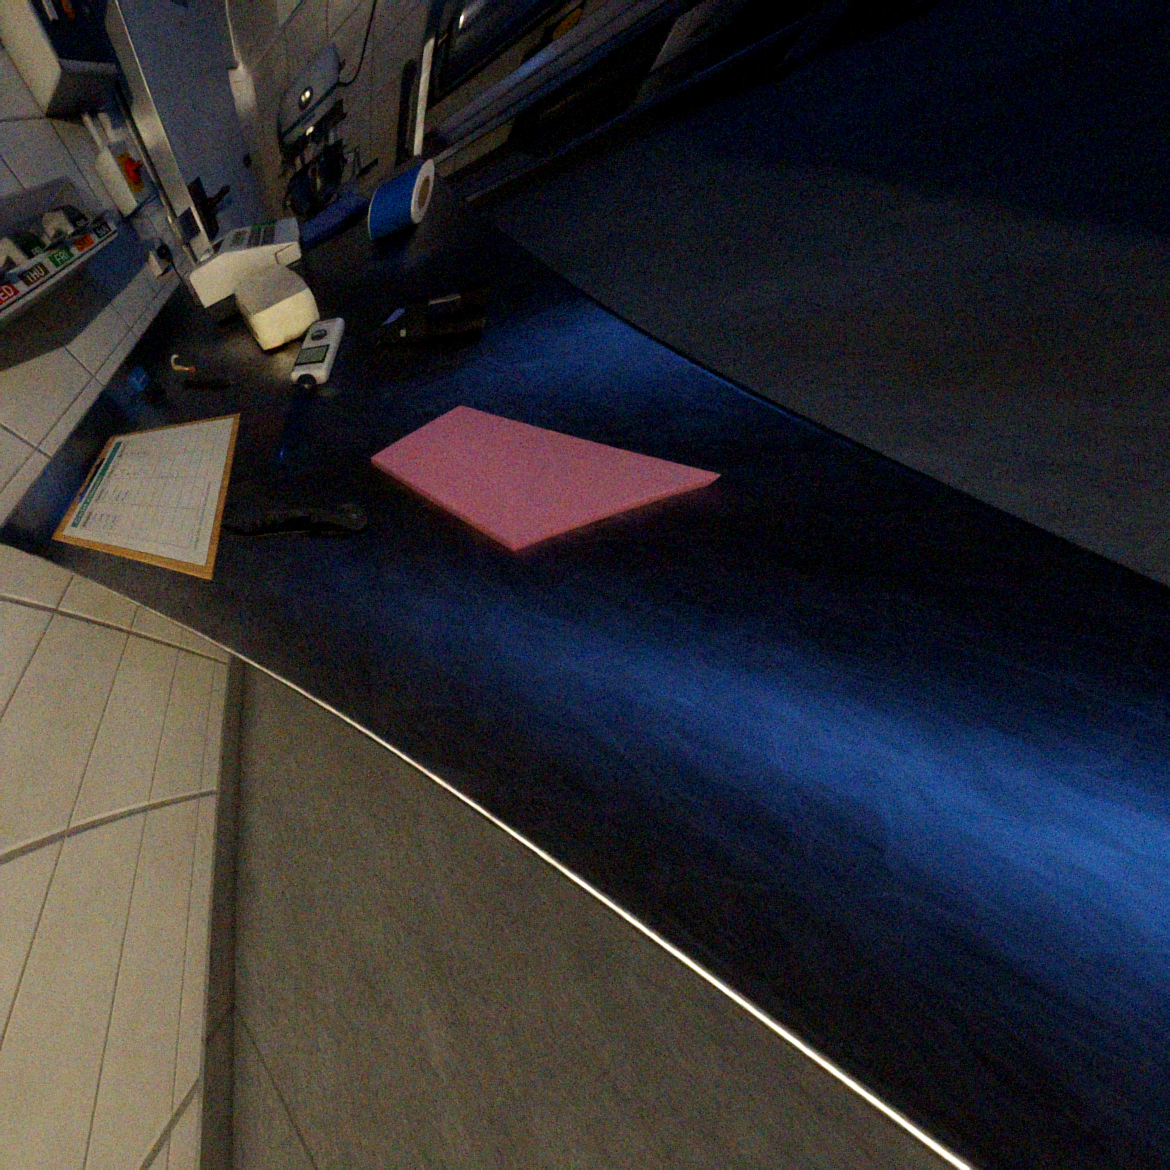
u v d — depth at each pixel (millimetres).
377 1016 572
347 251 501
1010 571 126
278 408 324
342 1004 588
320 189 1849
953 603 125
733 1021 497
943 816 110
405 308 322
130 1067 481
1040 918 104
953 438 681
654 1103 495
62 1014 418
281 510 237
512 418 198
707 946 109
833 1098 476
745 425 161
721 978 107
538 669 136
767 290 914
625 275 1094
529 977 537
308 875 645
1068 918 104
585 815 120
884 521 136
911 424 702
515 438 182
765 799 115
